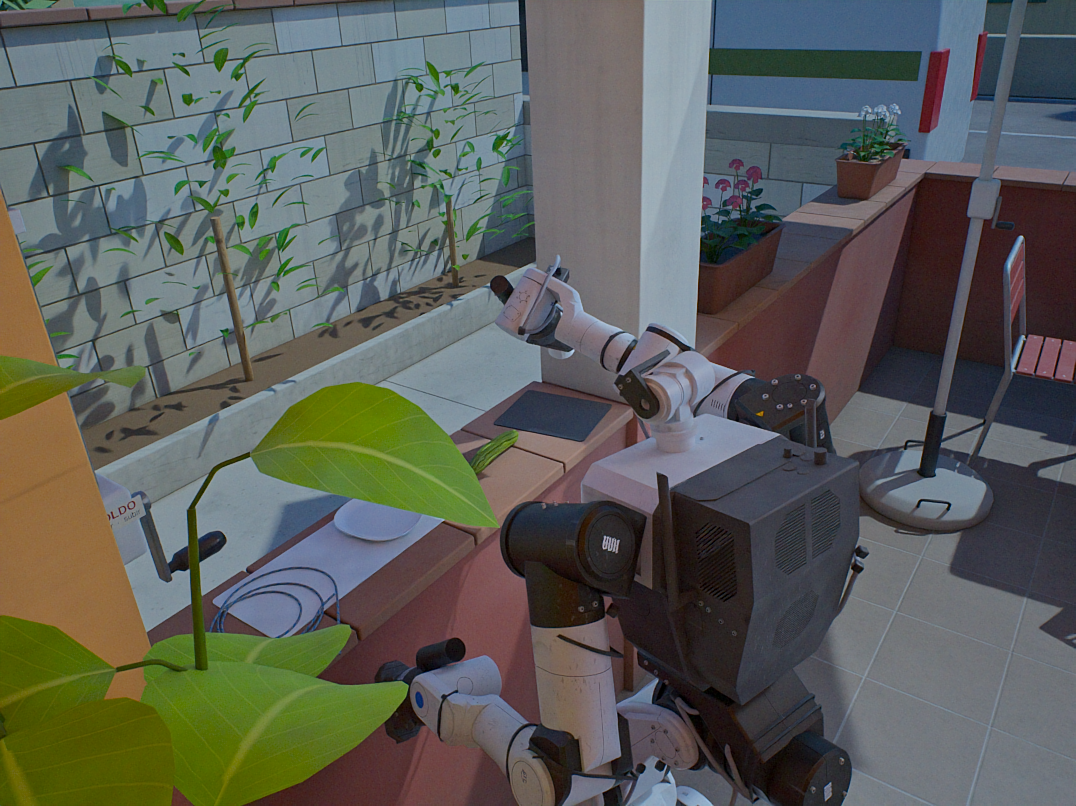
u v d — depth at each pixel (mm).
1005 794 2051
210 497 3393
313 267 4373
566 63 1726
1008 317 3030
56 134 3185
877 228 3582
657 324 1387
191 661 877
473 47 4963
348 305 4630
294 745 639
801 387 1190
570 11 1674
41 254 3247
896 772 2121
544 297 1483
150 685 692
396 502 640
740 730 1084
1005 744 2181
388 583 1436
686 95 1805
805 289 2938
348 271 4571
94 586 962
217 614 1369
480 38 4994
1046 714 2261
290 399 3830
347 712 674
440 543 1531
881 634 2557
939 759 2149
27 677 654
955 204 3998
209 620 1369
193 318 3857
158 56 3436
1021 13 2424
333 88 4200
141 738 531
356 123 4374
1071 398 3849
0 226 793
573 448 1816
